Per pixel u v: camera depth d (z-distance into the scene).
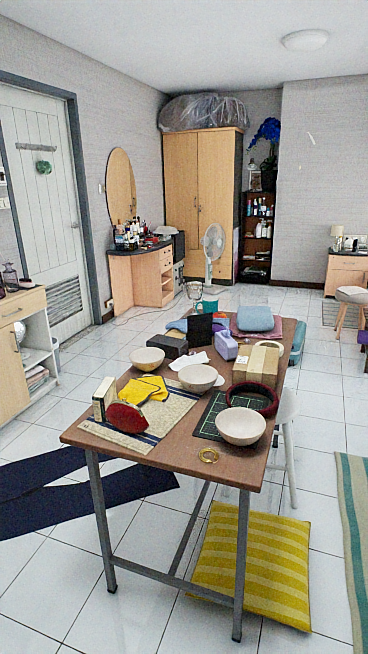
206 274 4.680
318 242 4.521
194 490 1.732
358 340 2.786
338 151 4.098
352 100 3.883
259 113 4.509
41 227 2.909
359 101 3.866
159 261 3.952
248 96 4.481
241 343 1.514
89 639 1.171
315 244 4.542
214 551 1.360
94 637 1.176
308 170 4.270
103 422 1.039
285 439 1.561
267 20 2.425
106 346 3.241
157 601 1.276
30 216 2.785
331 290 4.289
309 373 2.728
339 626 1.189
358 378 2.646
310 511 1.608
